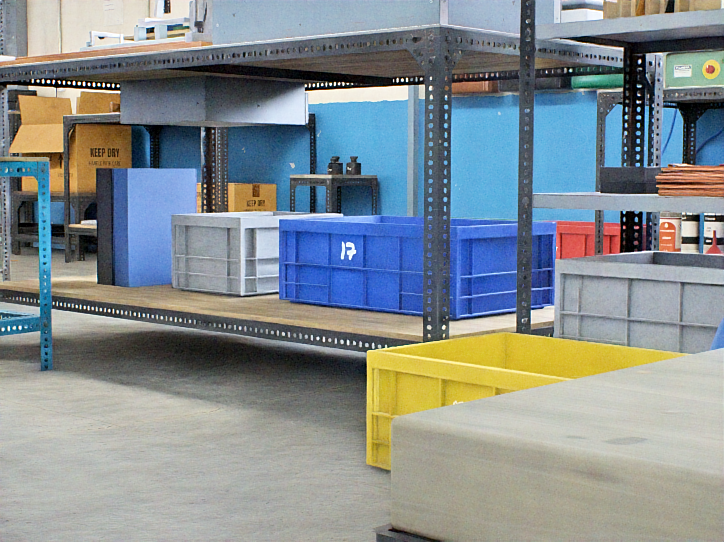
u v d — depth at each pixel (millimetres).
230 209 6597
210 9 3308
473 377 2155
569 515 155
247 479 2266
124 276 3761
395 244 3077
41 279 3437
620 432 164
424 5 2657
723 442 158
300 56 2892
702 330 2532
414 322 2928
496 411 178
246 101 3952
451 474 167
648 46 3042
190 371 3462
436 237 2646
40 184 3417
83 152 7547
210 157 4501
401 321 2947
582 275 2718
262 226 3496
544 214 5897
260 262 3517
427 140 2648
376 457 2344
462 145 6203
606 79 5478
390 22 2724
